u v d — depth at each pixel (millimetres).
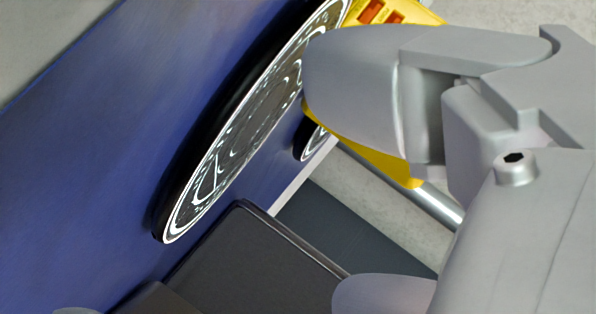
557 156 192
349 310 293
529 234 177
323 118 272
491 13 807
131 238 413
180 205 400
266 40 373
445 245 962
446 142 238
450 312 173
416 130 253
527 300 168
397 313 282
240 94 371
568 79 222
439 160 256
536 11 788
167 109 332
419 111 251
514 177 187
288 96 447
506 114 219
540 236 176
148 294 490
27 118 234
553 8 780
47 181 276
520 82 224
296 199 929
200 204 434
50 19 214
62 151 270
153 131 335
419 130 253
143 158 347
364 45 258
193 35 304
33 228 292
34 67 223
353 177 970
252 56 373
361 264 917
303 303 557
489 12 807
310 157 775
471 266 177
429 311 177
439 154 257
